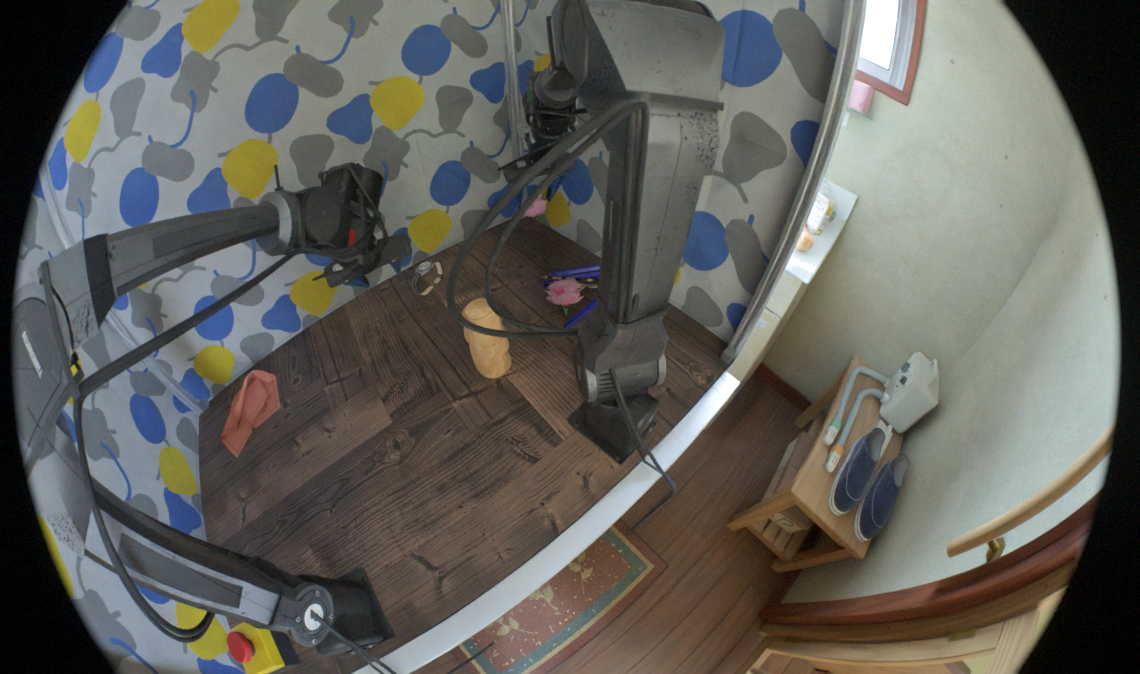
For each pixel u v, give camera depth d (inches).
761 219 13.94
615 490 14.59
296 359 19.58
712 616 28.88
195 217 4.24
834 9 5.10
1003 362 11.57
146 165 5.95
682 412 17.03
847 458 24.31
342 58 12.22
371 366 19.19
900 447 24.27
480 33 16.67
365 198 11.69
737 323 18.62
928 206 18.42
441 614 10.64
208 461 13.57
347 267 12.58
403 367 19.15
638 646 27.45
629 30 4.36
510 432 16.48
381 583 11.21
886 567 15.16
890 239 24.30
